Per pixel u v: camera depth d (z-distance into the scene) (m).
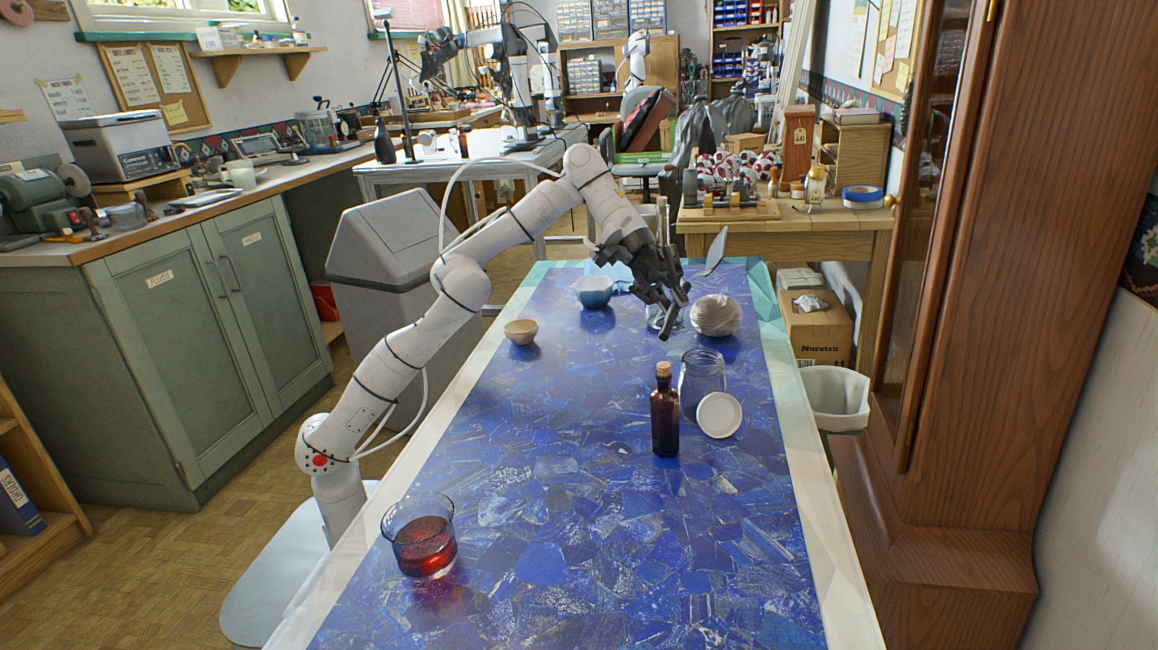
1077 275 0.785
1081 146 0.718
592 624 0.585
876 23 2.028
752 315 1.201
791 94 3.044
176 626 1.492
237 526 1.810
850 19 2.425
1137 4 0.647
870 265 1.764
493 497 0.764
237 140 2.619
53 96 1.959
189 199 1.983
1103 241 0.761
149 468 1.822
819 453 0.797
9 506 1.640
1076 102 0.698
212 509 1.891
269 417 2.159
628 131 4.041
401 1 4.045
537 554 0.672
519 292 1.417
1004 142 0.731
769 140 3.662
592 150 1.055
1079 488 0.873
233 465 2.030
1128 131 0.702
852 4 2.392
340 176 2.875
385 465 2.033
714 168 2.167
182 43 2.421
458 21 4.826
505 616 0.600
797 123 1.918
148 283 1.696
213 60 2.570
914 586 0.993
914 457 0.957
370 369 1.069
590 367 1.056
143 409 1.699
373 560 0.682
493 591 0.630
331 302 2.974
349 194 2.910
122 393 1.685
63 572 1.688
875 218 1.670
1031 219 0.765
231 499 1.929
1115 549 0.792
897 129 1.780
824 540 0.660
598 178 1.051
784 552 0.648
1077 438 0.880
